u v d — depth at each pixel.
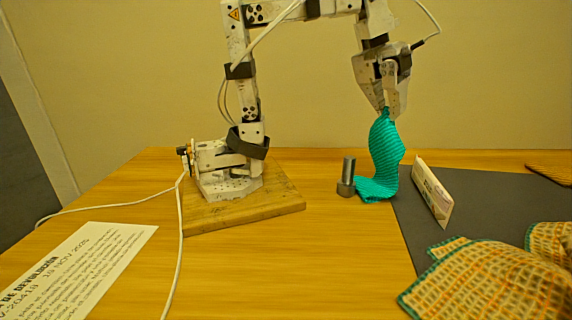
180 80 0.534
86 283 0.256
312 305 0.234
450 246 0.288
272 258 0.285
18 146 0.906
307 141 0.586
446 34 0.481
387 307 0.232
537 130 0.558
